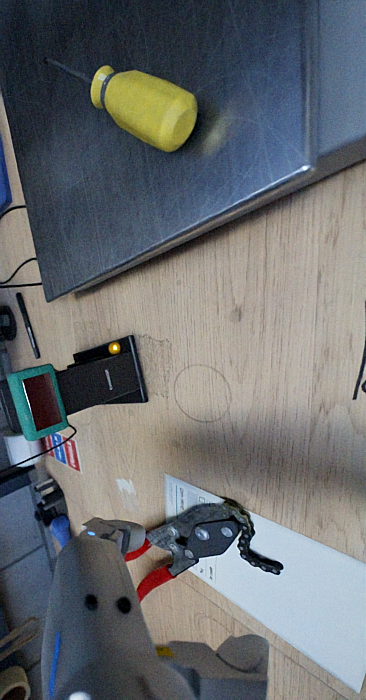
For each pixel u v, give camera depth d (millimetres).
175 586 443
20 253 536
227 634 380
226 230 239
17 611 963
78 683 93
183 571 386
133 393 375
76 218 279
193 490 353
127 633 114
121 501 500
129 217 229
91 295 404
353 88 131
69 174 270
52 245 325
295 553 271
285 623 301
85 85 226
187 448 342
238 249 235
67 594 134
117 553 161
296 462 247
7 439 680
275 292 223
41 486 716
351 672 259
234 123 155
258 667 136
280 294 221
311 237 197
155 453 391
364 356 192
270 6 132
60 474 693
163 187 198
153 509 432
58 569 162
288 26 129
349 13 126
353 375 200
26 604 978
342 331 198
